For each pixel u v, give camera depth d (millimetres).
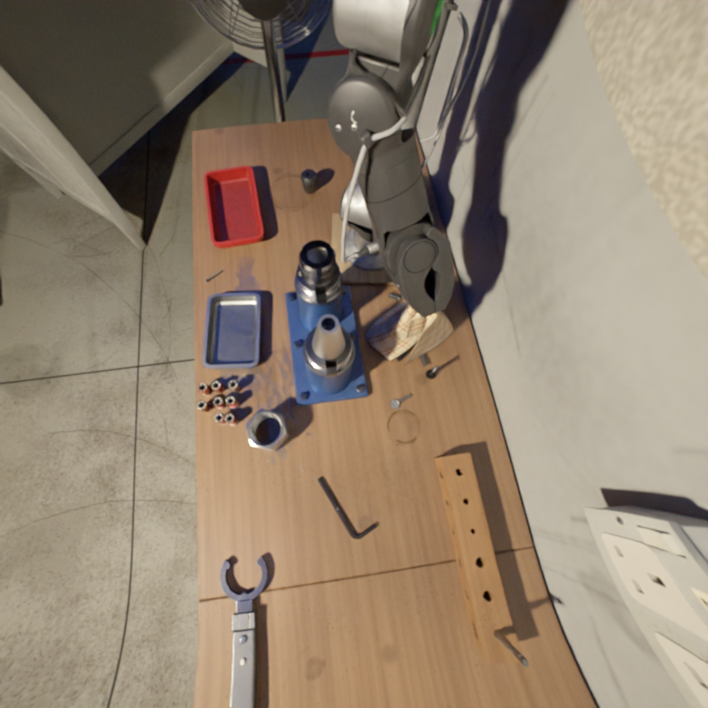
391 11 259
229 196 748
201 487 566
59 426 1480
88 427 1479
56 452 1446
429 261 413
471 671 492
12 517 1372
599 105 350
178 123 2042
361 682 486
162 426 1483
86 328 1624
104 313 1649
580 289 394
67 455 1442
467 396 616
